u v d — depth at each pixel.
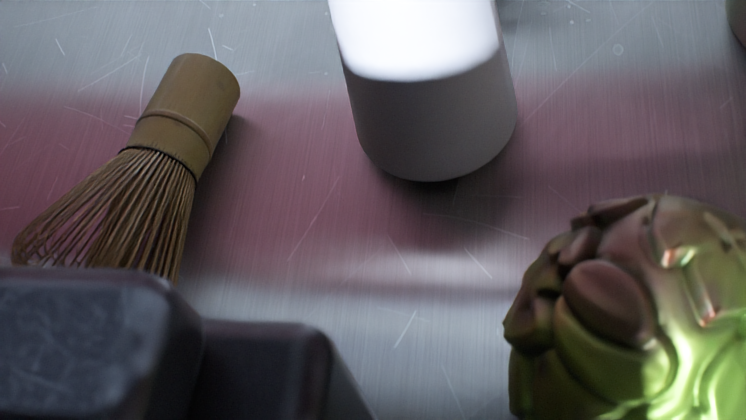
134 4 0.374
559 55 0.312
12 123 0.348
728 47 0.299
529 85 0.307
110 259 0.244
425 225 0.284
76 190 0.262
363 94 0.263
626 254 0.190
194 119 0.294
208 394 0.173
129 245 0.271
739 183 0.269
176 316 0.158
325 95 0.323
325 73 0.330
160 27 0.362
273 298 0.280
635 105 0.293
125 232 0.251
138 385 0.147
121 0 0.377
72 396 0.144
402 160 0.280
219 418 0.169
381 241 0.284
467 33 0.241
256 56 0.342
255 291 0.283
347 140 0.310
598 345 0.184
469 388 0.250
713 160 0.276
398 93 0.253
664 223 0.191
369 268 0.279
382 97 0.258
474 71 0.253
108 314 0.151
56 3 0.385
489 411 0.246
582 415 0.187
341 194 0.297
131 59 0.355
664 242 0.186
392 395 0.254
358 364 0.261
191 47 0.352
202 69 0.304
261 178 0.308
